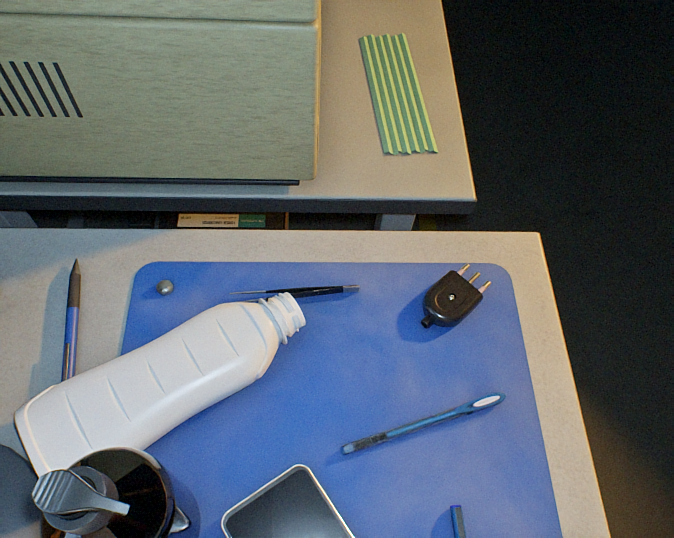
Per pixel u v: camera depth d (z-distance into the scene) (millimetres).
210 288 536
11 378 485
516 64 2061
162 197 591
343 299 538
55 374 489
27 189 582
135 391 439
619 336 1539
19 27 423
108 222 1626
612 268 1647
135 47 441
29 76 463
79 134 522
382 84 683
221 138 532
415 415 487
